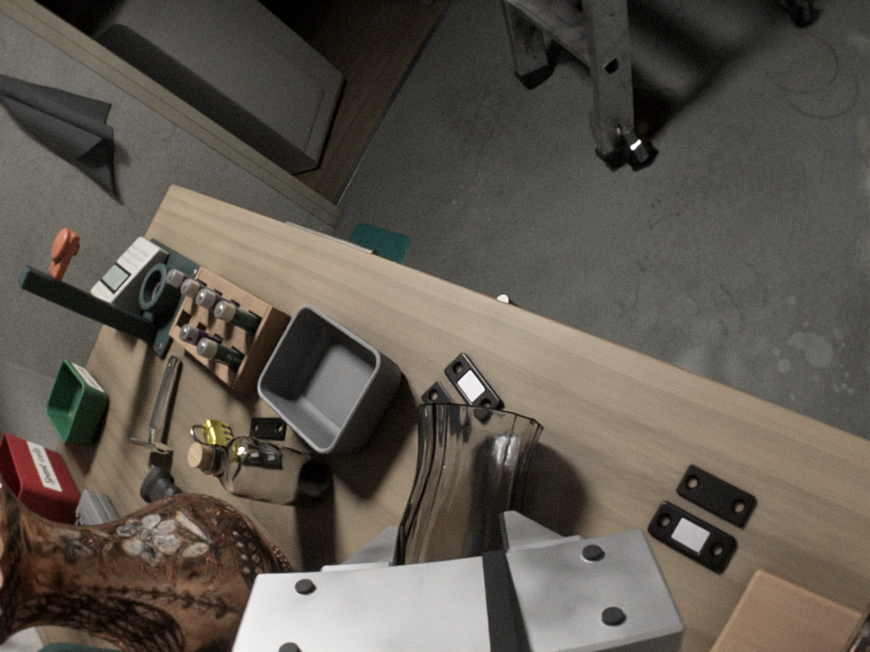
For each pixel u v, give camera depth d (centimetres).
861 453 23.2
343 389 42.5
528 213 149.8
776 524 24.6
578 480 31.4
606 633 13.7
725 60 131.4
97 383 64.3
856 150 105.5
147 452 54.7
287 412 41.4
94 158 125.4
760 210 115.6
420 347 40.5
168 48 150.4
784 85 120.1
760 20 128.6
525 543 20.0
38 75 111.0
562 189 146.5
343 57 224.4
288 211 174.3
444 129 177.2
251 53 175.2
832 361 97.4
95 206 132.1
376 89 203.8
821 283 103.2
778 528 24.5
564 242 141.1
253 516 43.7
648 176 134.1
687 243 123.3
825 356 98.6
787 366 102.6
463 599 16.0
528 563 17.0
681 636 13.4
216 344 45.8
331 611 16.1
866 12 110.8
